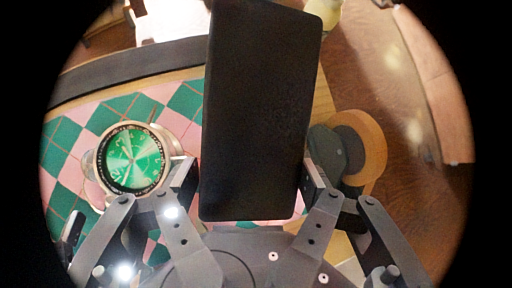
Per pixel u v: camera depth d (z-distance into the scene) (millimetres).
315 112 347
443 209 1468
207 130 106
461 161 1248
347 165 267
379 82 1382
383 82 1392
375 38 1415
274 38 103
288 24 103
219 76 98
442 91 1262
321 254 65
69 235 166
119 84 279
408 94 1446
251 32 97
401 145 1387
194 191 130
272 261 68
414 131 1429
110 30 996
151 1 1059
